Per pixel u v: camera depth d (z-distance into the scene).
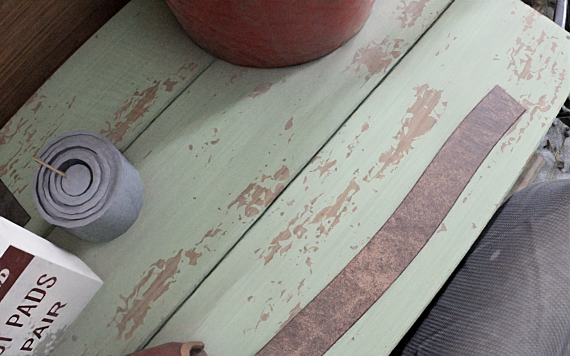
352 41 0.458
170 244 0.400
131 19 0.488
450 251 0.382
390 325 0.365
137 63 0.466
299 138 0.425
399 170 0.409
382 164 0.412
